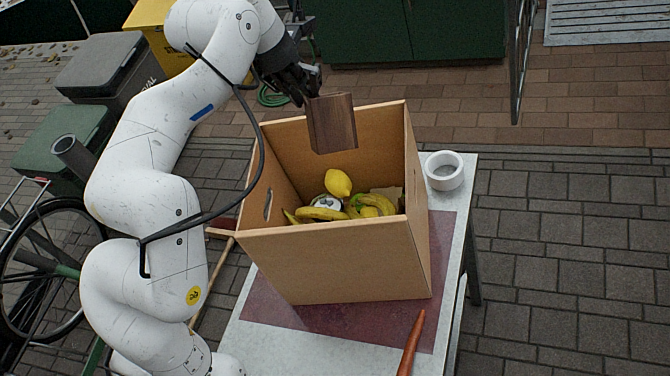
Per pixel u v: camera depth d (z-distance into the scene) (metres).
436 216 1.319
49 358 2.473
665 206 2.074
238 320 1.301
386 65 3.034
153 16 3.063
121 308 0.692
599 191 2.188
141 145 0.626
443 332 1.137
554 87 2.601
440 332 1.139
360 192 1.384
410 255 1.030
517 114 2.368
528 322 1.949
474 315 2.021
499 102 2.644
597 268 1.997
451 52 2.779
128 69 2.629
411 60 2.899
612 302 1.906
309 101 0.889
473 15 2.557
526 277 2.053
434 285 1.208
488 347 1.934
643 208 2.089
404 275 1.098
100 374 2.338
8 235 2.046
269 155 1.243
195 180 2.934
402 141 1.205
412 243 0.994
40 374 2.432
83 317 2.517
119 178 0.605
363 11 2.717
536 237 2.145
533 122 2.505
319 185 1.367
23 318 2.233
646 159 2.217
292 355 1.204
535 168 2.346
